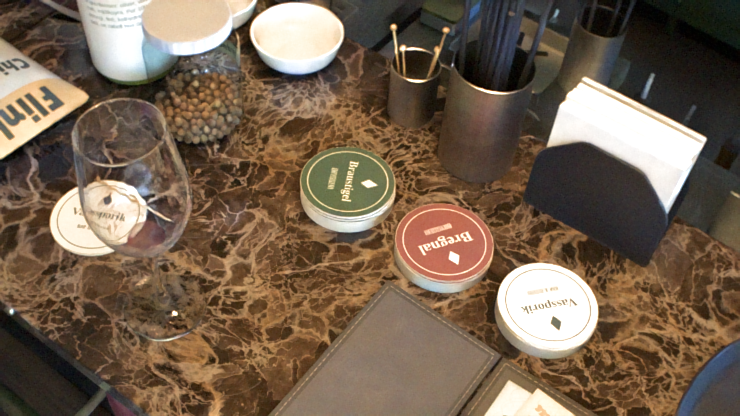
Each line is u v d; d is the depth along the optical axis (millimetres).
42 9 958
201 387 711
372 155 829
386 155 856
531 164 859
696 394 715
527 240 808
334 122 877
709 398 722
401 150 860
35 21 946
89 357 721
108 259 774
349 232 802
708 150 2537
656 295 782
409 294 754
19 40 928
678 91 2670
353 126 875
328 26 919
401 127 878
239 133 863
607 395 724
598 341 752
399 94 843
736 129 2595
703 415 713
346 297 764
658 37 2811
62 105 823
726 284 793
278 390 713
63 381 2027
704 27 2684
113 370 715
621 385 730
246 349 732
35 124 808
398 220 813
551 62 1369
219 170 836
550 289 758
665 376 737
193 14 759
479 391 716
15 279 759
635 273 794
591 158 739
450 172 844
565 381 730
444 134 820
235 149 851
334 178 811
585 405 718
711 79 2713
